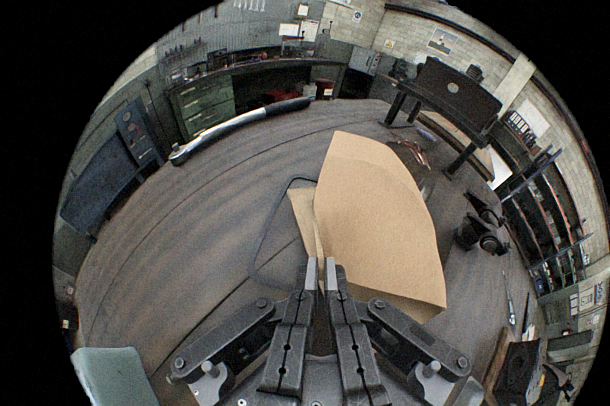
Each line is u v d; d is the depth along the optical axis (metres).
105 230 0.107
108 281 0.092
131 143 0.373
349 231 0.130
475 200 0.192
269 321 0.071
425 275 0.133
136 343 0.090
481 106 0.144
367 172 0.144
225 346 0.051
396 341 0.079
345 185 0.132
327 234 0.121
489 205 0.182
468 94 0.144
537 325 1.547
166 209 0.160
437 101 0.210
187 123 0.760
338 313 0.072
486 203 0.183
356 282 0.137
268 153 0.227
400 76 1.442
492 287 0.232
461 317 0.193
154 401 0.065
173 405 0.079
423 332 0.061
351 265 0.136
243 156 0.216
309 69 1.462
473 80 0.115
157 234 0.146
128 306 0.101
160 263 0.136
